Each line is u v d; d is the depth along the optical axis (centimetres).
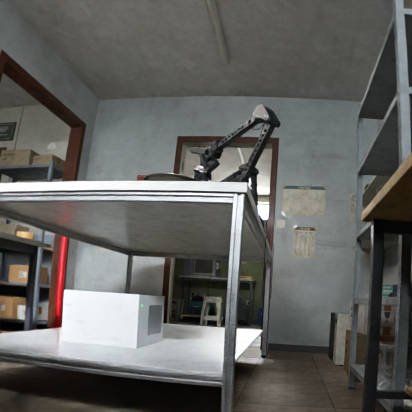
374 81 173.6
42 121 371.5
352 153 358.4
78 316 156.8
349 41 268.8
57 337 165.1
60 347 138.1
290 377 226.1
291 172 358.7
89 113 355.2
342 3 227.9
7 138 370.0
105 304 156.8
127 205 144.5
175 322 625.7
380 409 161.2
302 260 352.8
